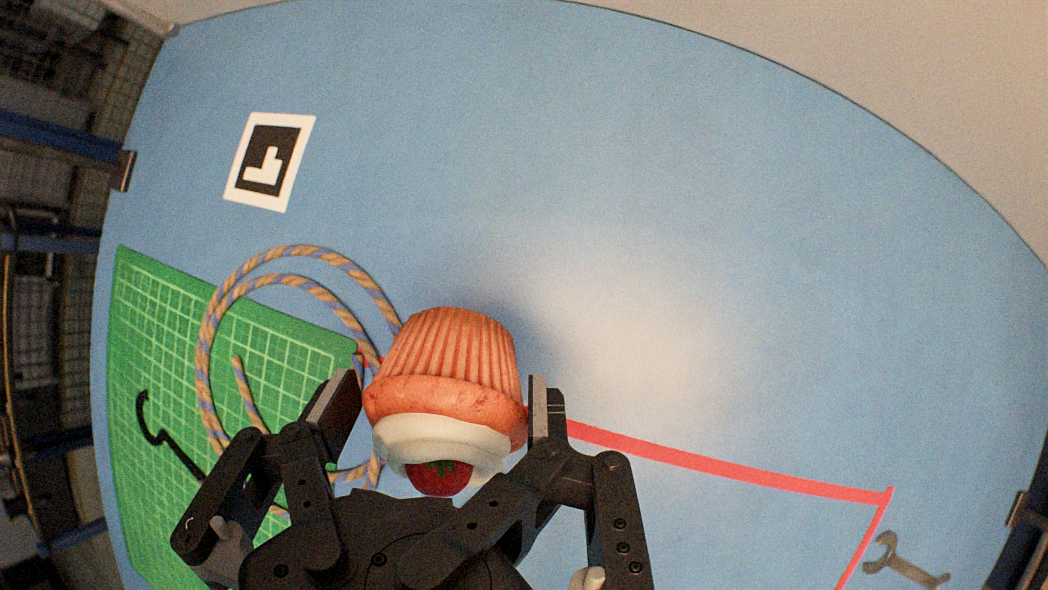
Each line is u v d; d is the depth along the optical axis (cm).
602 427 31.3
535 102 31.6
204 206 37.9
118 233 41.8
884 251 26.3
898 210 25.7
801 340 28.3
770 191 28.4
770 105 28.0
